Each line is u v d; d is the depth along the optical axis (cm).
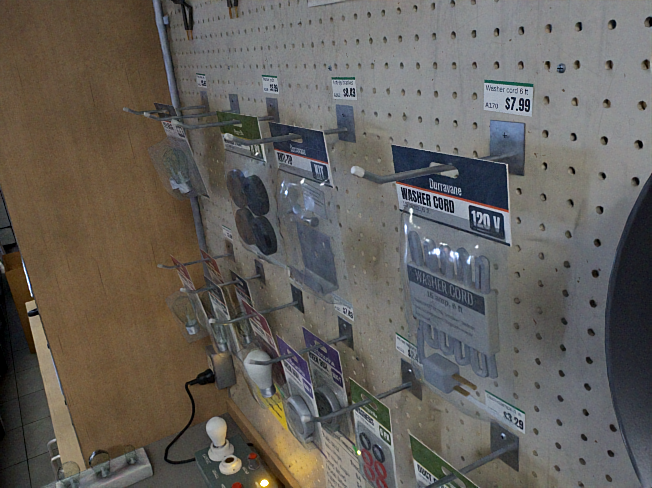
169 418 154.3
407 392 74.0
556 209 46.1
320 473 110.4
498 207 42.2
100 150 128.5
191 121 122.7
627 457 46.5
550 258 48.0
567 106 42.8
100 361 140.9
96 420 144.3
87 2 119.8
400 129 60.9
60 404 190.6
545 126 45.0
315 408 79.8
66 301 133.3
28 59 117.3
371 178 42.4
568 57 41.7
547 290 49.2
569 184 44.4
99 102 125.9
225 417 154.9
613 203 41.6
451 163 44.9
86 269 133.6
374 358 79.3
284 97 82.2
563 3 40.9
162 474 136.7
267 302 111.4
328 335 90.6
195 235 144.6
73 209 128.9
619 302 28.0
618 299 28.0
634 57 37.5
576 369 48.7
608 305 28.1
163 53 119.8
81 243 131.6
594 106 40.9
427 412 71.1
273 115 86.5
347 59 66.1
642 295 28.1
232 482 125.1
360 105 66.2
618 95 39.2
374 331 77.3
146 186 135.5
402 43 57.0
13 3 113.6
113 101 127.2
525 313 52.1
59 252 129.7
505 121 48.1
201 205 132.7
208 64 105.0
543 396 52.9
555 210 46.2
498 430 59.6
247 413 145.8
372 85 63.2
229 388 155.0
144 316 143.5
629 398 28.4
